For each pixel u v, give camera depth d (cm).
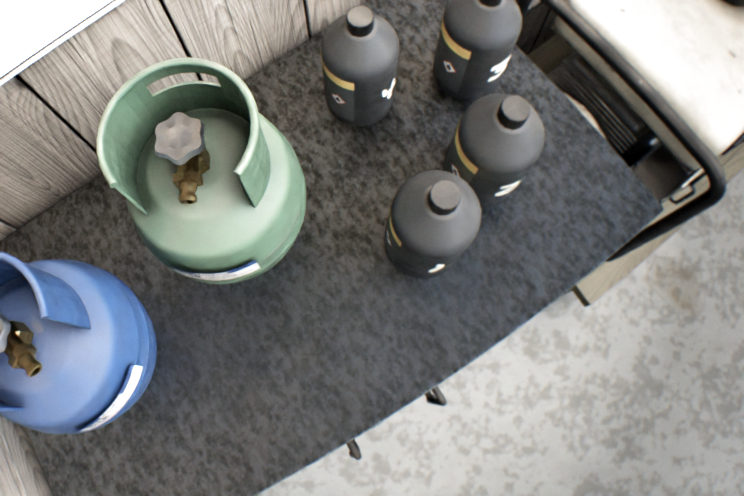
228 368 71.5
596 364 130.1
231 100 56.0
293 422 66.5
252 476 65.6
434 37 78.5
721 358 117.1
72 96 71.0
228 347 72.4
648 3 81.1
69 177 85.9
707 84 73.2
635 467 116.8
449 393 141.3
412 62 78.2
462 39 61.7
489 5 57.8
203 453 68.4
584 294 113.4
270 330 71.5
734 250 124.7
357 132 77.3
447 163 66.3
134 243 81.9
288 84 83.3
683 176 87.0
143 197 58.9
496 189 60.1
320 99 80.8
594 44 78.9
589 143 66.0
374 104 70.4
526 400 133.7
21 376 54.6
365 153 75.8
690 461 111.4
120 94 52.8
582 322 135.3
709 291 124.2
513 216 66.4
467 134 57.1
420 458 137.7
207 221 55.2
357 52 62.6
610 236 61.3
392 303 67.9
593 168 64.7
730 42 73.6
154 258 80.1
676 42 77.2
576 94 101.7
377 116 73.9
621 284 134.6
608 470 119.3
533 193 66.5
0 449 73.2
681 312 125.7
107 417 58.9
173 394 72.4
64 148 79.3
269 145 57.3
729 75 72.1
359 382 65.8
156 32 68.8
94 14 60.4
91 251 83.6
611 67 77.8
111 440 72.6
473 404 138.1
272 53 84.8
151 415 72.2
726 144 70.2
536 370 135.5
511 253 65.0
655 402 120.6
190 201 52.5
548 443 127.6
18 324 54.7
